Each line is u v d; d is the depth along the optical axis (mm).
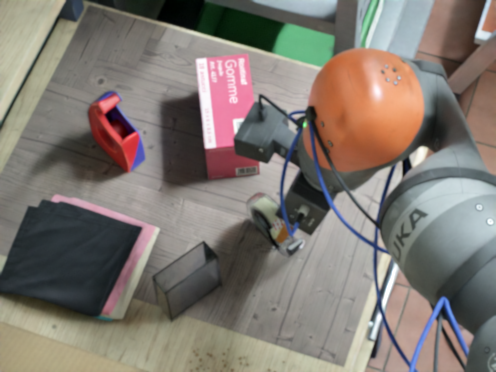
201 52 1903
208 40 1913
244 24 2337
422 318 2657
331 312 1686
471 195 1254
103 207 1774
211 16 2274
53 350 1501
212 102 1755
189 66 1890
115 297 1688
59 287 1692
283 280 1711
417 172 1289
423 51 2999
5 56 1242
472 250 1230
